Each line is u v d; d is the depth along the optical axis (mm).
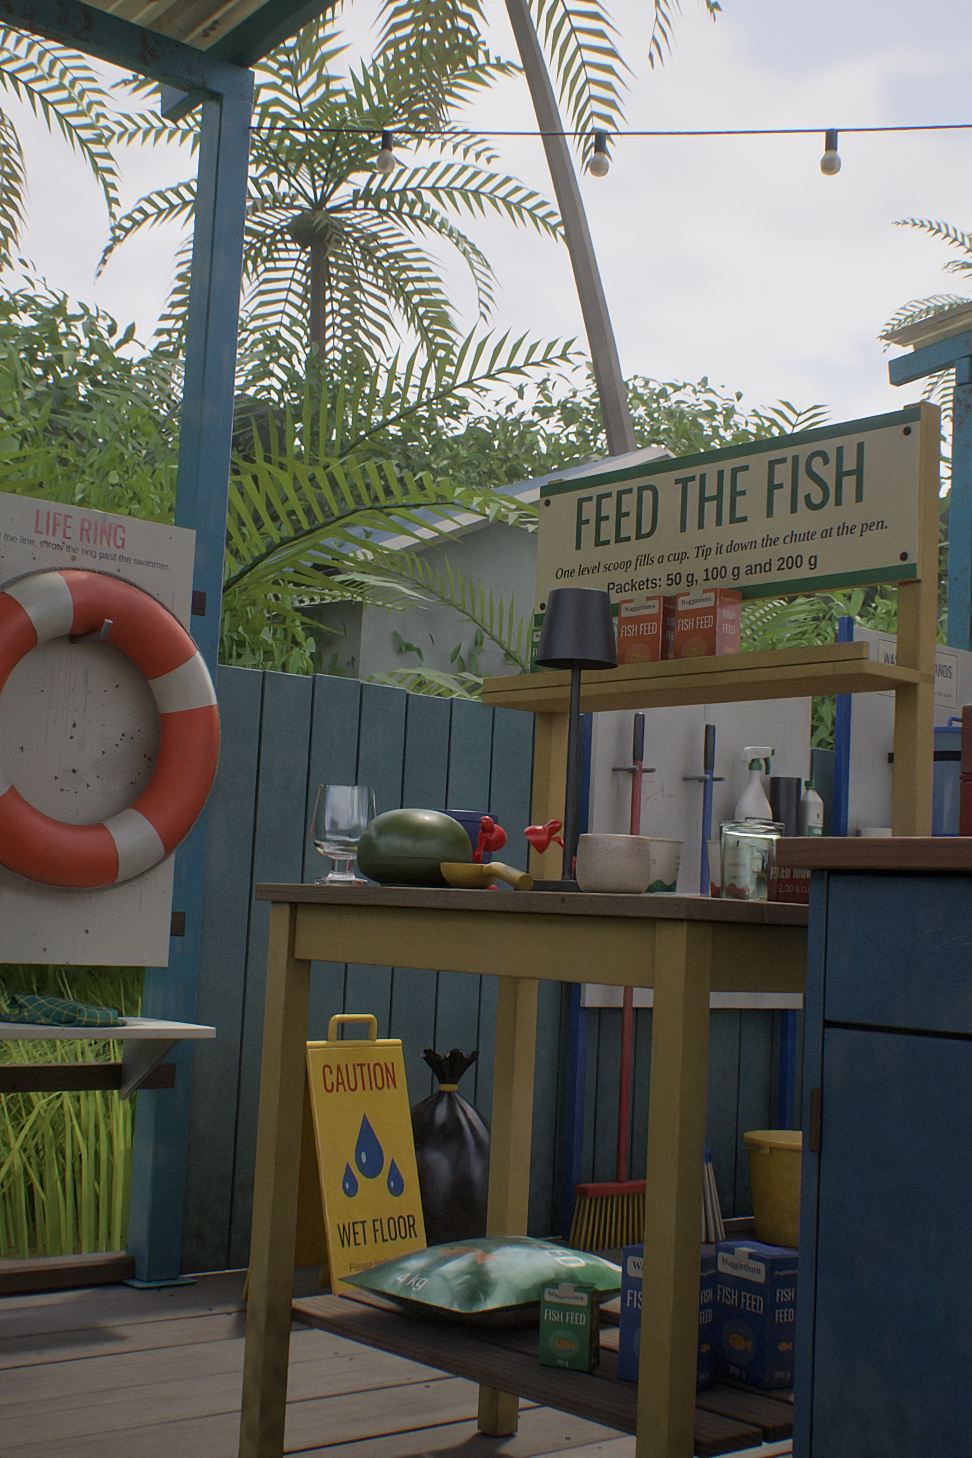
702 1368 2128
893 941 1736
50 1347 3099
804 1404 1761
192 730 3616
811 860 1783
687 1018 1944
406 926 2318
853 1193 1741
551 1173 4398
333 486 24782
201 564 3784
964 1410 1629
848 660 2241
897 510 2328
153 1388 2868
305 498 22329
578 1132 4376
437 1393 2924
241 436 22446
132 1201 3691
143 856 3529
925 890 1714
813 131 3516
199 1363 3042
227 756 3852
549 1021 4414
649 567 2648
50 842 3401
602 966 2051
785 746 4903
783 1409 2067
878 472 2356
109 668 3621
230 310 3857
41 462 9926
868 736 5150
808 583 2424
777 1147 4438
